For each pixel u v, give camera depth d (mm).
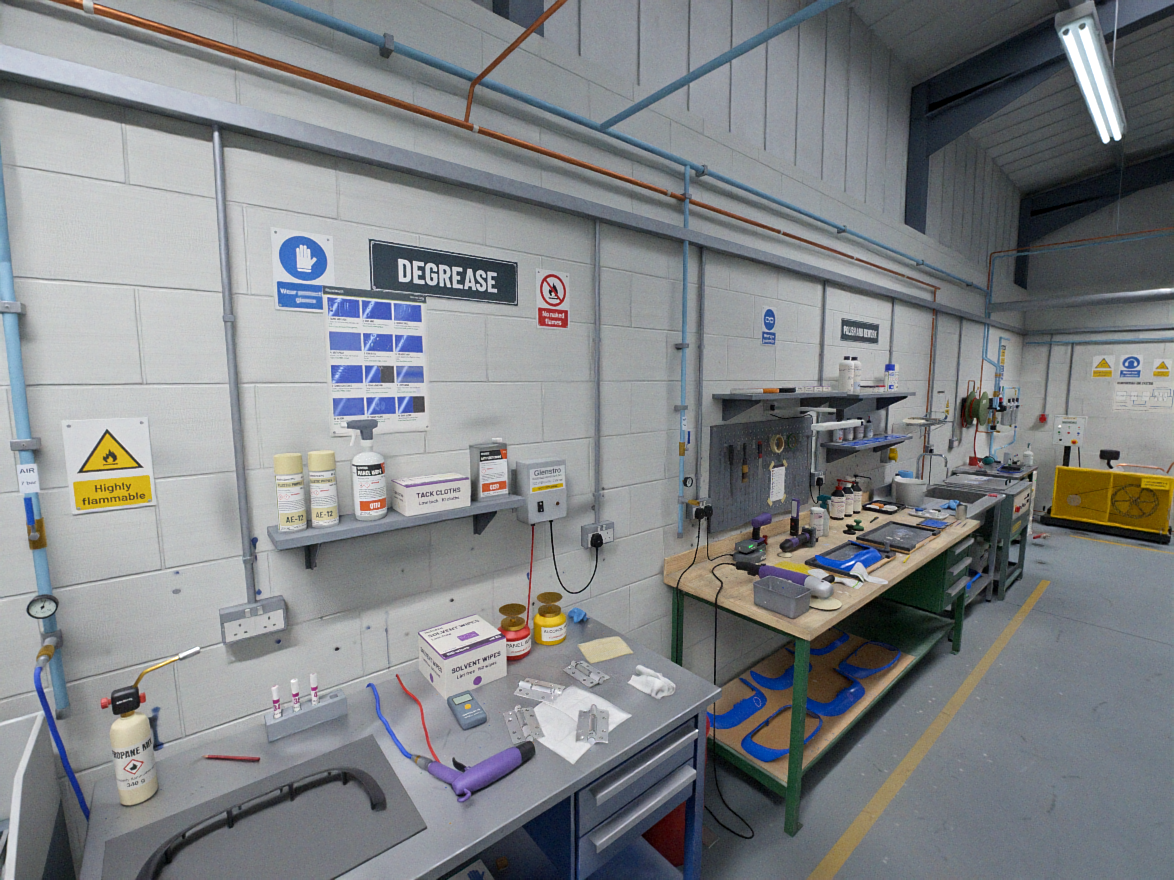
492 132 1631
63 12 1028
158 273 1173
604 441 2112
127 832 995
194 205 1204
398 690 1499
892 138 3900
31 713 1094
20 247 1025
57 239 1060
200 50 1180
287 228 1332
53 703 1117
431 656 1512
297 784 1132
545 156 1811
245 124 1212
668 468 2381
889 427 4030
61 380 1084
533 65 1747
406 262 1535
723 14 2528
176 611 1252
